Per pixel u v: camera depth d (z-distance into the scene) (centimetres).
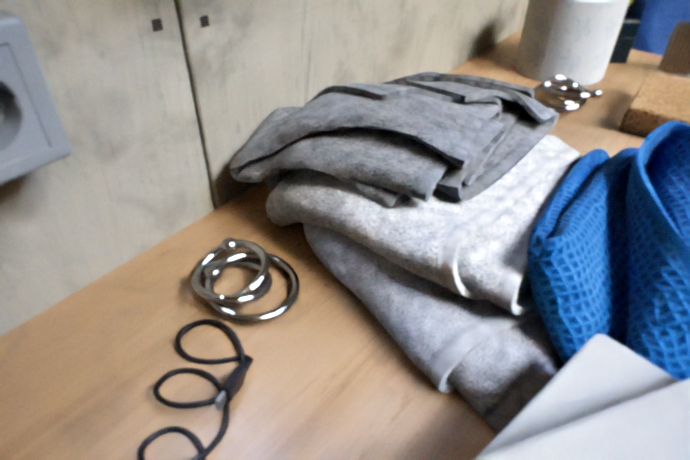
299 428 26.9
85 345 31.0
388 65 54.3
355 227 31.1
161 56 32.8
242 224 40.4
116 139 32.6
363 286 32.1
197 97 36.4
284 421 27.2
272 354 30.6
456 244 27.3
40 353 30.5
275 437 26.5
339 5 44.3
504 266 27.8
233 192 43.3
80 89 29.5
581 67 61.0
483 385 26.9
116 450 25.9
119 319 32.6
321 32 43.9
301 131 34.3
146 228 37.5
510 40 75.3
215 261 35.5
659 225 26.9
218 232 39.6
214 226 40.2
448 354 27.4
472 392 27.2
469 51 68.7
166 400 26.8
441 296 29.9
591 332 26.6
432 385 29.0
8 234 29.6
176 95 34.9
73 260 33.7
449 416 27.5
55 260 32.7
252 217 41.1
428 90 37.0
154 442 26.2
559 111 56.3
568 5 57.3
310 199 33.9
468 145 30.9
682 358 24.2
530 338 28.2
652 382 22.3
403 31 54.0
